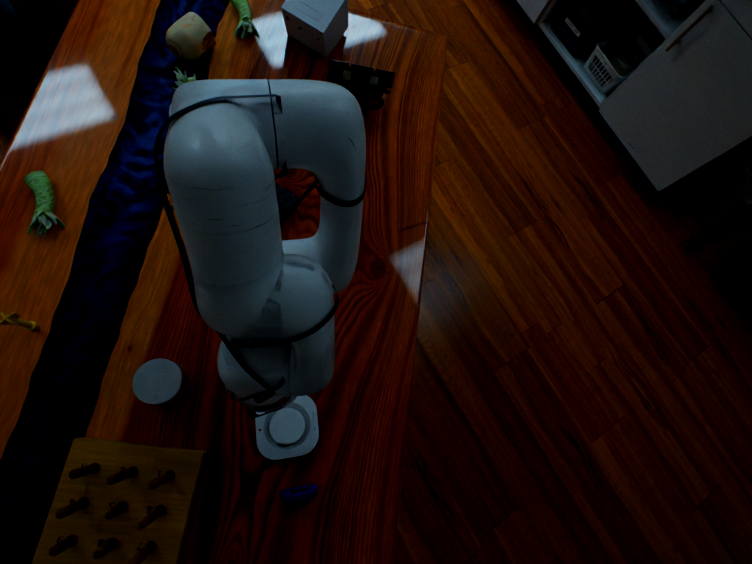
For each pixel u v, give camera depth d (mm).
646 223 2002
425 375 1572
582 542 1517
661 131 1803
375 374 777
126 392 685
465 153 1900
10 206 729
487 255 1773
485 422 1568
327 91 379
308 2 870
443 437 1521
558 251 1853
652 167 1907
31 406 653
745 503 1694
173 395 632
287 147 378
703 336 1884
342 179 419
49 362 674
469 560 1422
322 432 729
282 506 685
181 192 300
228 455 690
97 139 794
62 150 774
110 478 554
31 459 634
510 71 2100
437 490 1465
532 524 1498
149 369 637
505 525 1478
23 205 734
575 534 1520
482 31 2138
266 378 432
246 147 304
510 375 1642
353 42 986
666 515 1611
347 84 919
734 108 1549
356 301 809
